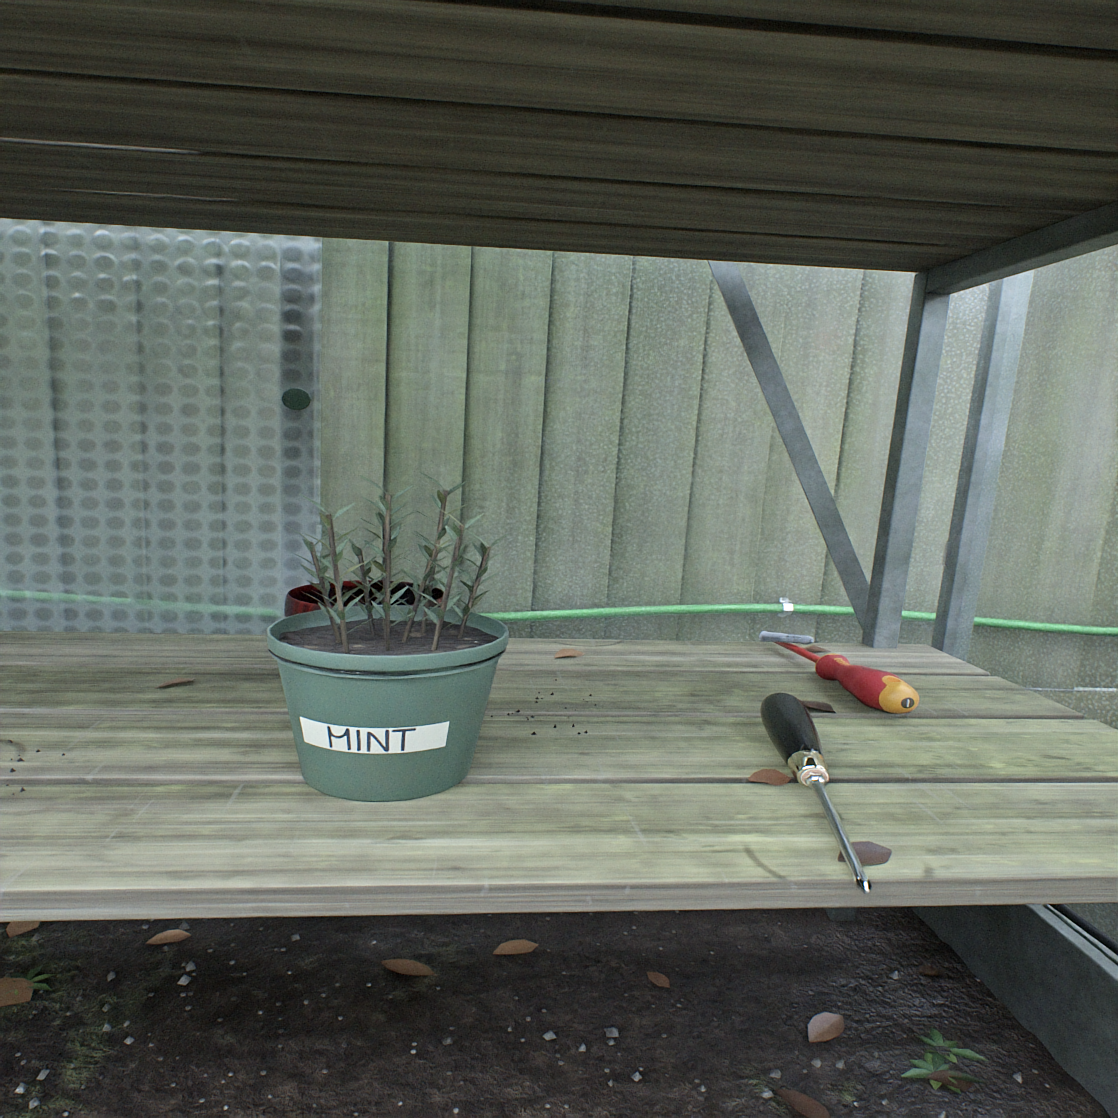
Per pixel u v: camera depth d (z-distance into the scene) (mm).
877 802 434
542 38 331
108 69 375
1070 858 381
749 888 352
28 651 661
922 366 729
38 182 555
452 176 510
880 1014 701
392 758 403
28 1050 623
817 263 708
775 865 364
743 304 743
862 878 347
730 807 421
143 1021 660
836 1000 718
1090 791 459
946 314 721
